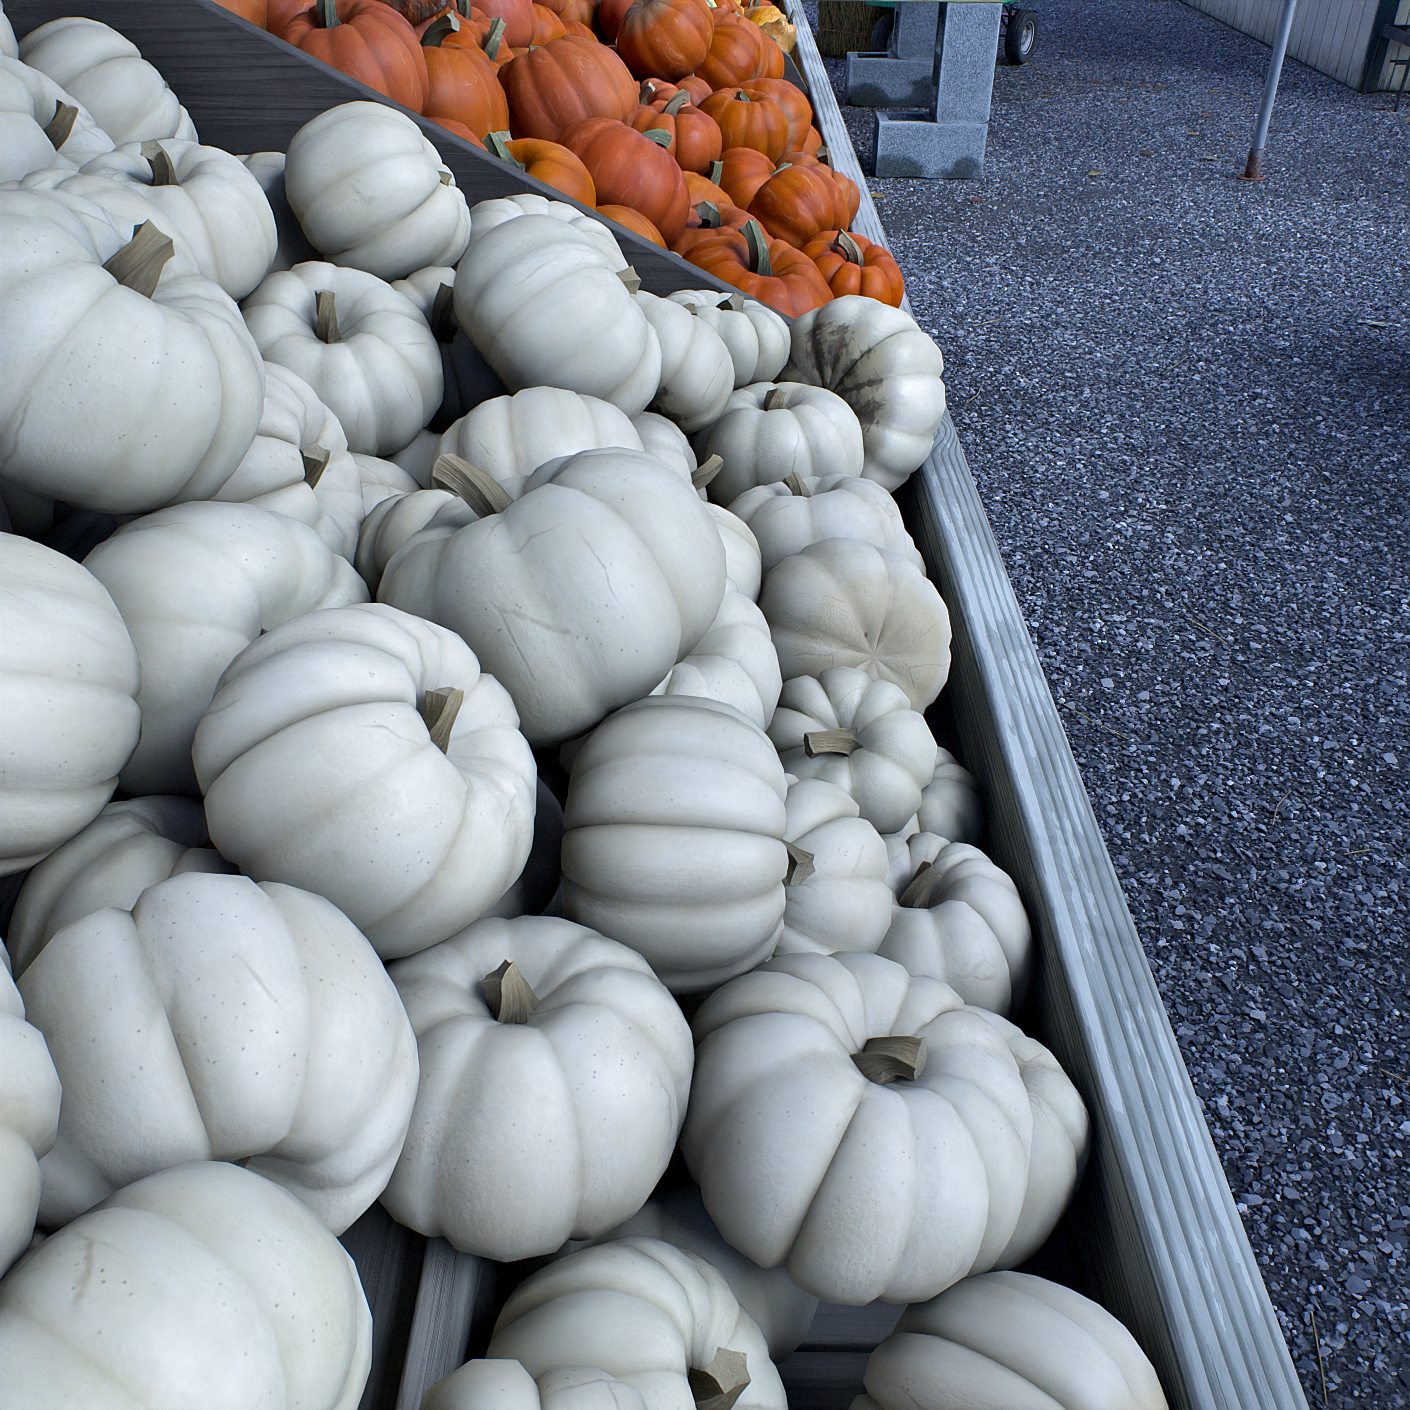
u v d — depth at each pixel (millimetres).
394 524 598
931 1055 448
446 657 439
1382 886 1923
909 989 466
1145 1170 497
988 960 593
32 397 451
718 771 461
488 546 477
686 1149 447
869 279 1183
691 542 491
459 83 1116
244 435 503
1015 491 2957
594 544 469
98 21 898
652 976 452
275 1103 324
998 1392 395
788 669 702
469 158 945
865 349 926
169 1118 313
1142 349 3700
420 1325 413
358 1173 351
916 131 5083
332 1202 353
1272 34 7653
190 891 350
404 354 723
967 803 724
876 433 929
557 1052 405
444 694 424
